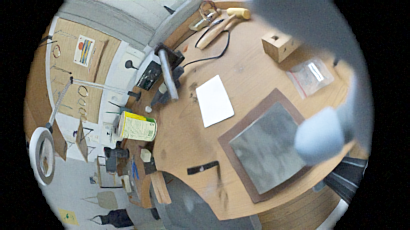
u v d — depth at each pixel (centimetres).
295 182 6.7
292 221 27.7
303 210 26.8
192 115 20.3
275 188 7.9
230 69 17.0
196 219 23.5
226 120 15.5
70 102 27.6
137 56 35.0
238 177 12.0
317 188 21.4
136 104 48.5
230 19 17.8
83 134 50.7
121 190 115.8
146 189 30.9
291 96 9.8
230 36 18.8
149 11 28.2
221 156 14.5
